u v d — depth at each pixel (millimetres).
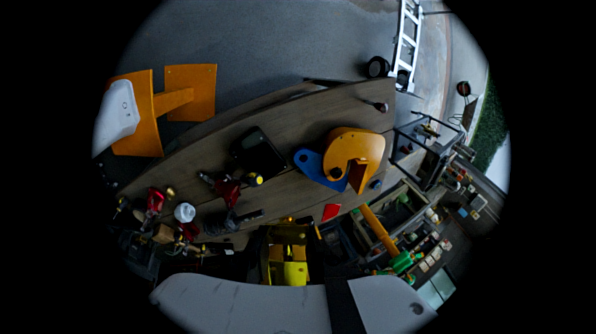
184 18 457
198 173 311
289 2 623
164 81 644
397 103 1374
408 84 954
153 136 335
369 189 620
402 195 2214
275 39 771
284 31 751
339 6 695
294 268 91
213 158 318
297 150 352
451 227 1614
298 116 329
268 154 321
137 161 819
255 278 61
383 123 420
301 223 550
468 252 1041
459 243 1288
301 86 802
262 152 313
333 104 337
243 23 640
